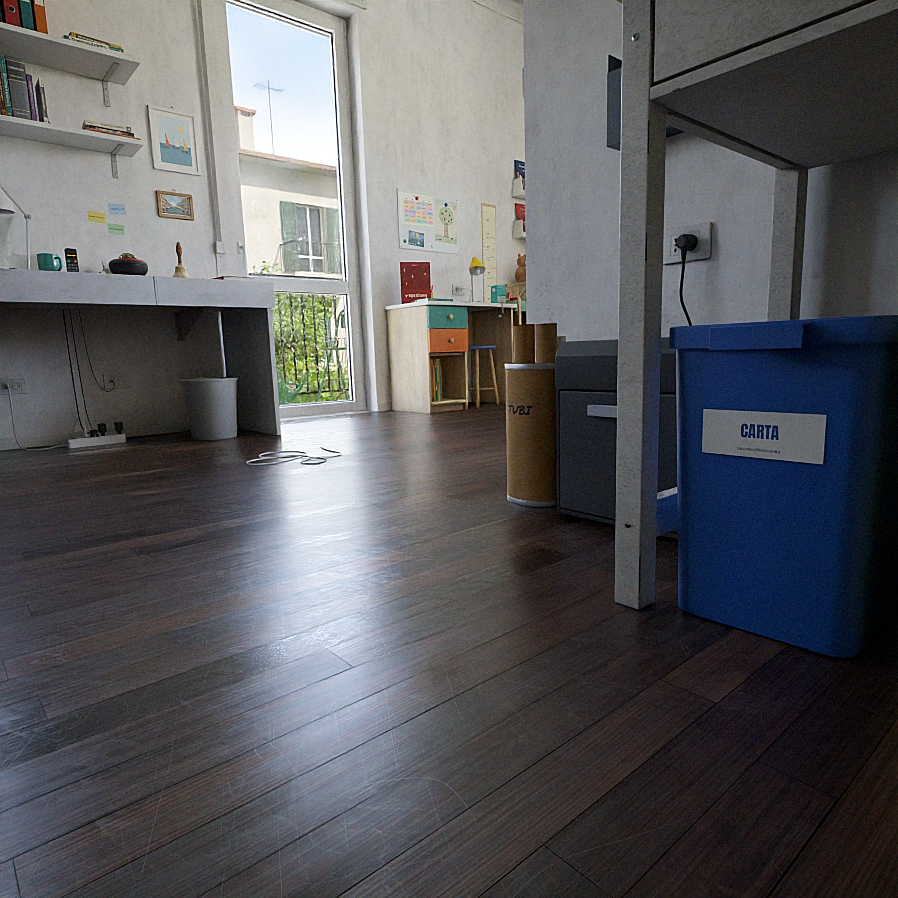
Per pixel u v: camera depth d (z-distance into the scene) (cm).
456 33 442.3
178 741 64.6
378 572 112.8
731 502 83.3
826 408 73.0
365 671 77.7
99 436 300.6
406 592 102.9
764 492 79.9
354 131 409.0
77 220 304.2
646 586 93.6
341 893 45.8
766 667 75.6
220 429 305.4
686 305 141.5
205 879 47.4
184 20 326.1
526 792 55.6
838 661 76.5
